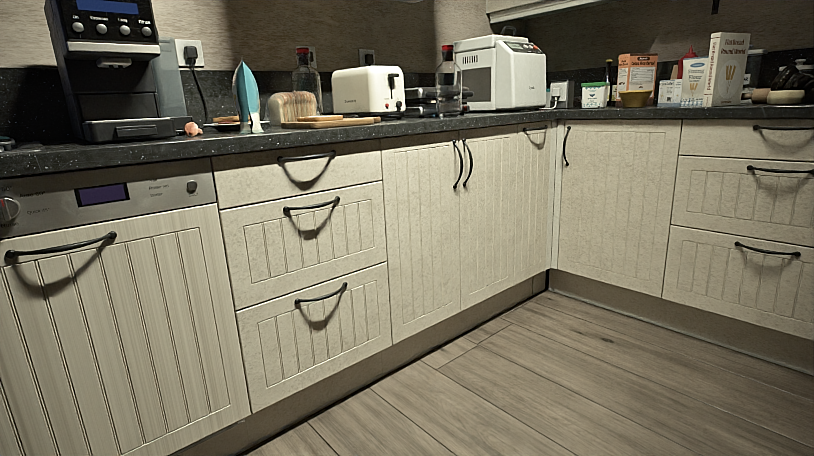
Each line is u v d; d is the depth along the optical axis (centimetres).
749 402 138.2
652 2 209.5
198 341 106.6
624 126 173.5
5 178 79.5
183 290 102.3
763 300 150.3
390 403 145.2
